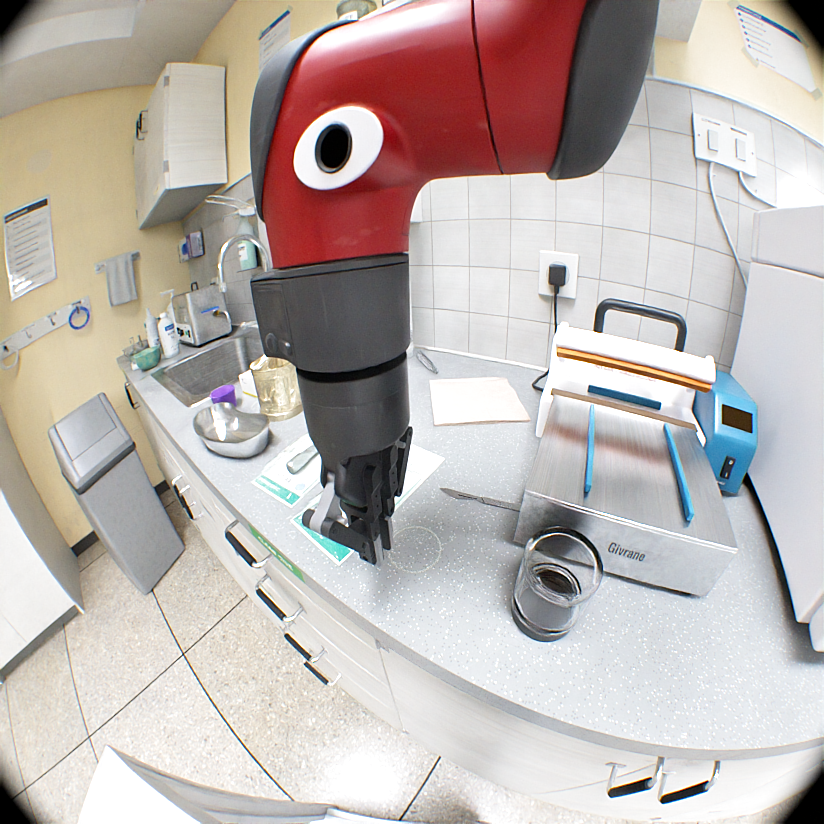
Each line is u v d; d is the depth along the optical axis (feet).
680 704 0.379
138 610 3.111
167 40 2.023
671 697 0.407
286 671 2.853
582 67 0.179
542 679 0.570
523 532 0.887
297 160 0.350
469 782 1.804
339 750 2.128
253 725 2.222
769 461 0.709
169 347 3.334
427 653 0.672
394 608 0.791
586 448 0.960
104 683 1.940
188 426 1.749
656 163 1.167
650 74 0.878
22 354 2.408
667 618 0.595
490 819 1.435
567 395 1.294
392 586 0.854
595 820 1.105
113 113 2.529
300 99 0.309
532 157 0.318
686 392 1.131
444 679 0.670
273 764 1.890
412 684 1.136
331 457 0.613
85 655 2.119
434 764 2.006
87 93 1.812
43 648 1.738
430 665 0.672
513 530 0.998
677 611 0.599
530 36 0.178
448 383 2.010
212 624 3.235
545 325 2.044
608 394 1.279
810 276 0.405
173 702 2.167
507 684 0.577
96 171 2.784
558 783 0.956
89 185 2.773
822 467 0.352
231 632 3.188
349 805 1.627
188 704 2.216
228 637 3.119
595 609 0.697
